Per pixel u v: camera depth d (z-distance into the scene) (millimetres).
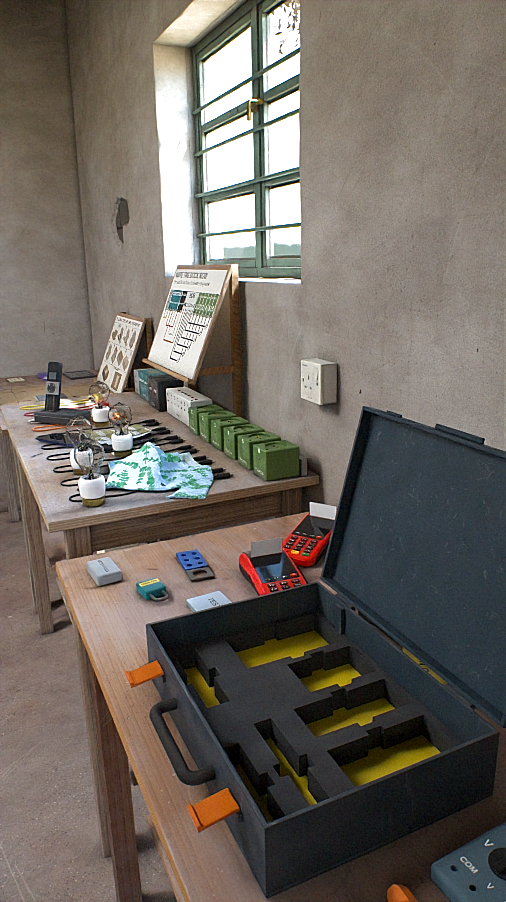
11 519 3565
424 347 1106
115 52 2535
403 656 774
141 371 2345
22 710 2057
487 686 687
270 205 1871
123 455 1651
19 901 1427
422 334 1106
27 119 3296
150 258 2467
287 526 1358
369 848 603
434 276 1058
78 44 3078
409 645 782
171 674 761
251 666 878
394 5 1050
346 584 927
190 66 2197
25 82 3252
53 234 3482
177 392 2035
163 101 2188
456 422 1058
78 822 1635
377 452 901
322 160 1308
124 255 2810
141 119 2343
